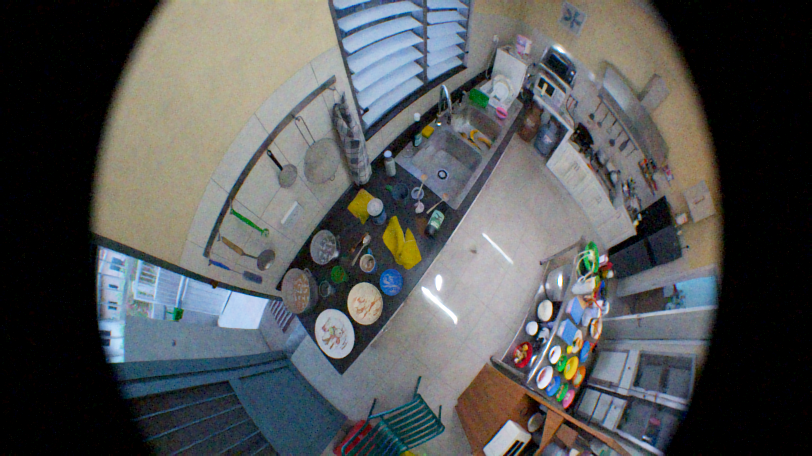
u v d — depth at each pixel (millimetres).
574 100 1265
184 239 236
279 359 1449
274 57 274
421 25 606
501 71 1308
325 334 883
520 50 993
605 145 1155
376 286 964
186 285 852
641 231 761
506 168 2124
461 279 1783
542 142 1978
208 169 271
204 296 1237
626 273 1147
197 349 486
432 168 1381
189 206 233
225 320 1687
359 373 1559
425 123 1270
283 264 897
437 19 643
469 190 1090
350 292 886
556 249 1775
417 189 1095
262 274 761
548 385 679
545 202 1963
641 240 741
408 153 1177
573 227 1832
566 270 1186
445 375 1516
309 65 405
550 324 1272
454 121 1333
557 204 1946
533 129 1983
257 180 508
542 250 1791
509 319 1620
